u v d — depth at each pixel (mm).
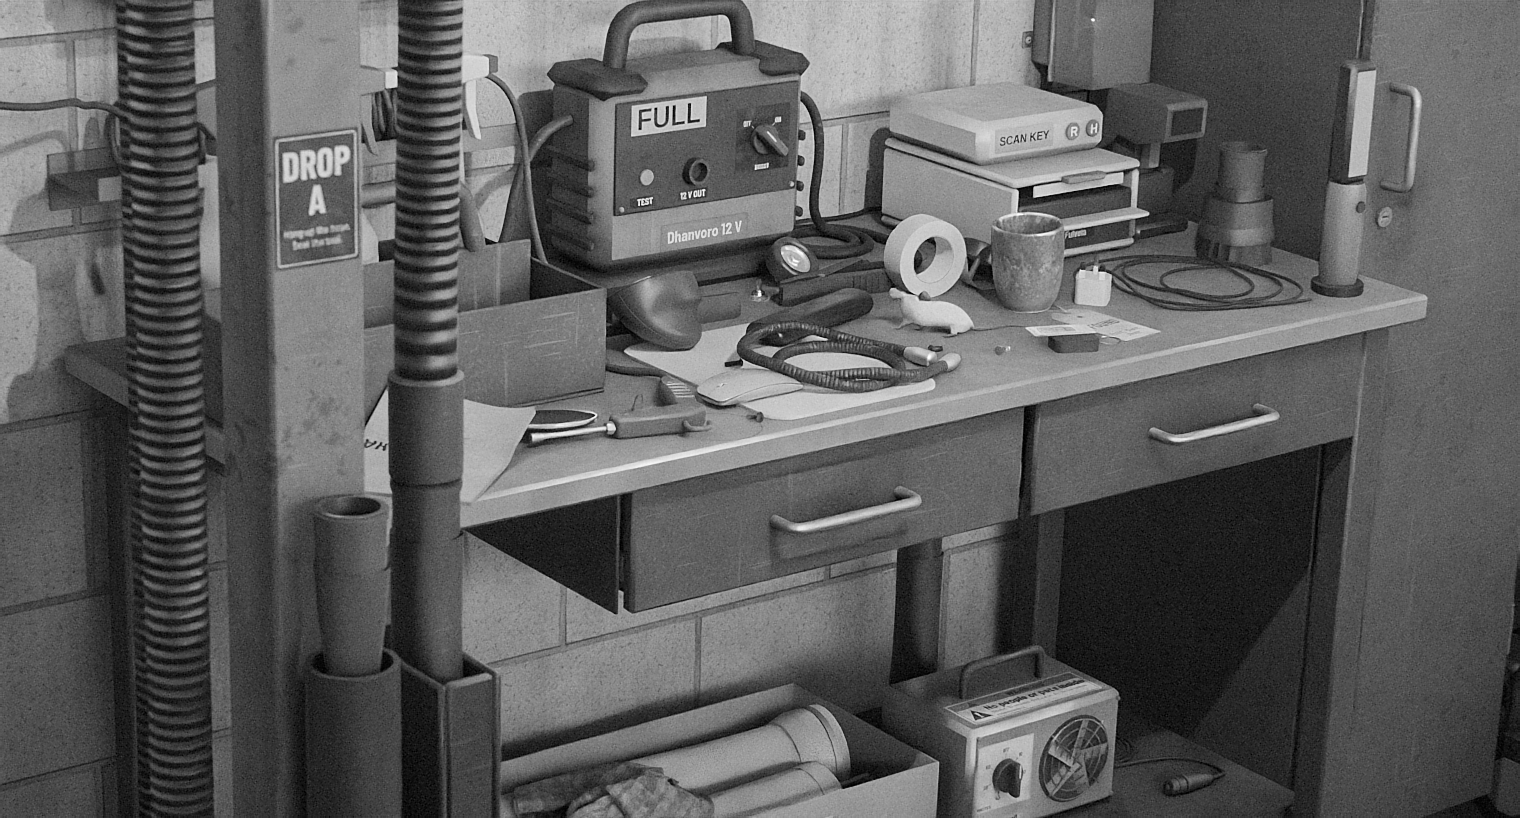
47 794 3414
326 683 2330
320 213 2285
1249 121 3826
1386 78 3677
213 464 3097
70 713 3404
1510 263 3914
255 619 2388
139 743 2904
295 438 2326
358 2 2258
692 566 3063
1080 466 3357
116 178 3129
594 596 3071
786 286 3464
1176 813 3798
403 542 2431
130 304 2758
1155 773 3906
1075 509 4207
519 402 3099
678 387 3115
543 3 3523
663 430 3034
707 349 3299
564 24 3548
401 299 2372
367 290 3113
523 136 3387
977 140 3641
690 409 3048
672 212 3480
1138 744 3988
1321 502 3841
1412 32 3683
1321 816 3793
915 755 3686
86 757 3431
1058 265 3461
